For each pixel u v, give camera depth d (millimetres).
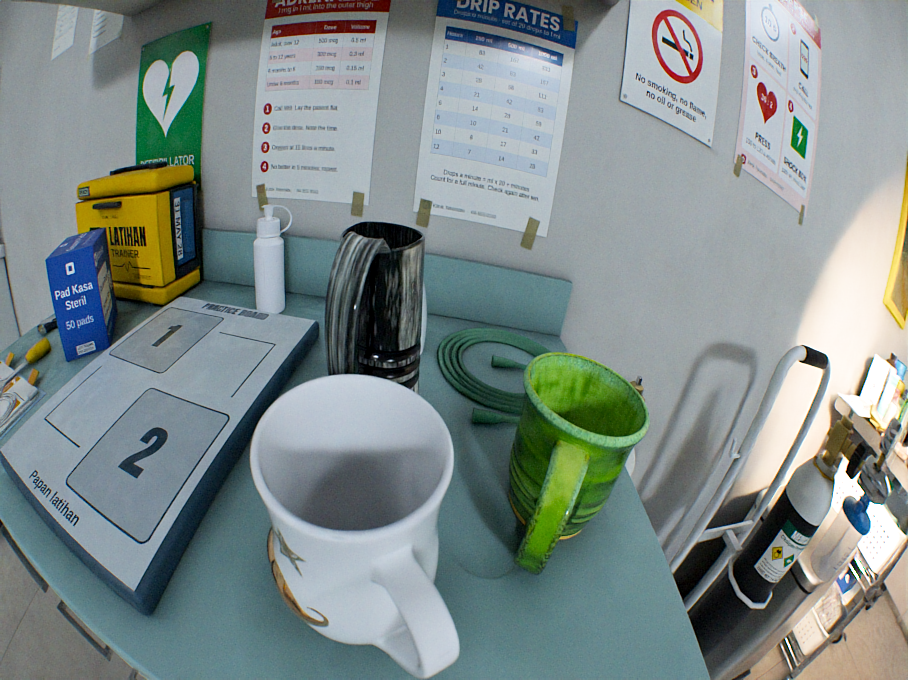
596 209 479
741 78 361
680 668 135
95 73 349
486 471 281
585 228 491
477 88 421
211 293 478
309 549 99
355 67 410
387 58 407
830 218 421
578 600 187
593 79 405
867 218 392
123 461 171
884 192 344
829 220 424
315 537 93
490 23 383
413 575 100
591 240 497
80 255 239
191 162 449
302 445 157
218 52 384
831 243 443
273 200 483
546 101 423
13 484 108
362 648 149
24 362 203
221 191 474
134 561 122
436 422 149
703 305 527
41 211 447
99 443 172
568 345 565
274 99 423
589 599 187
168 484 174
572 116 429
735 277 502
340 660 141
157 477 174
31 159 384
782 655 593
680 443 650
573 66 400
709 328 544
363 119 440
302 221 497
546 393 264
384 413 170
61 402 181
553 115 430
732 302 521
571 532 225
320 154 458
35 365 220
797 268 479
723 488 446
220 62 391
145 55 359
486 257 514
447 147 454
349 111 435
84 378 217
